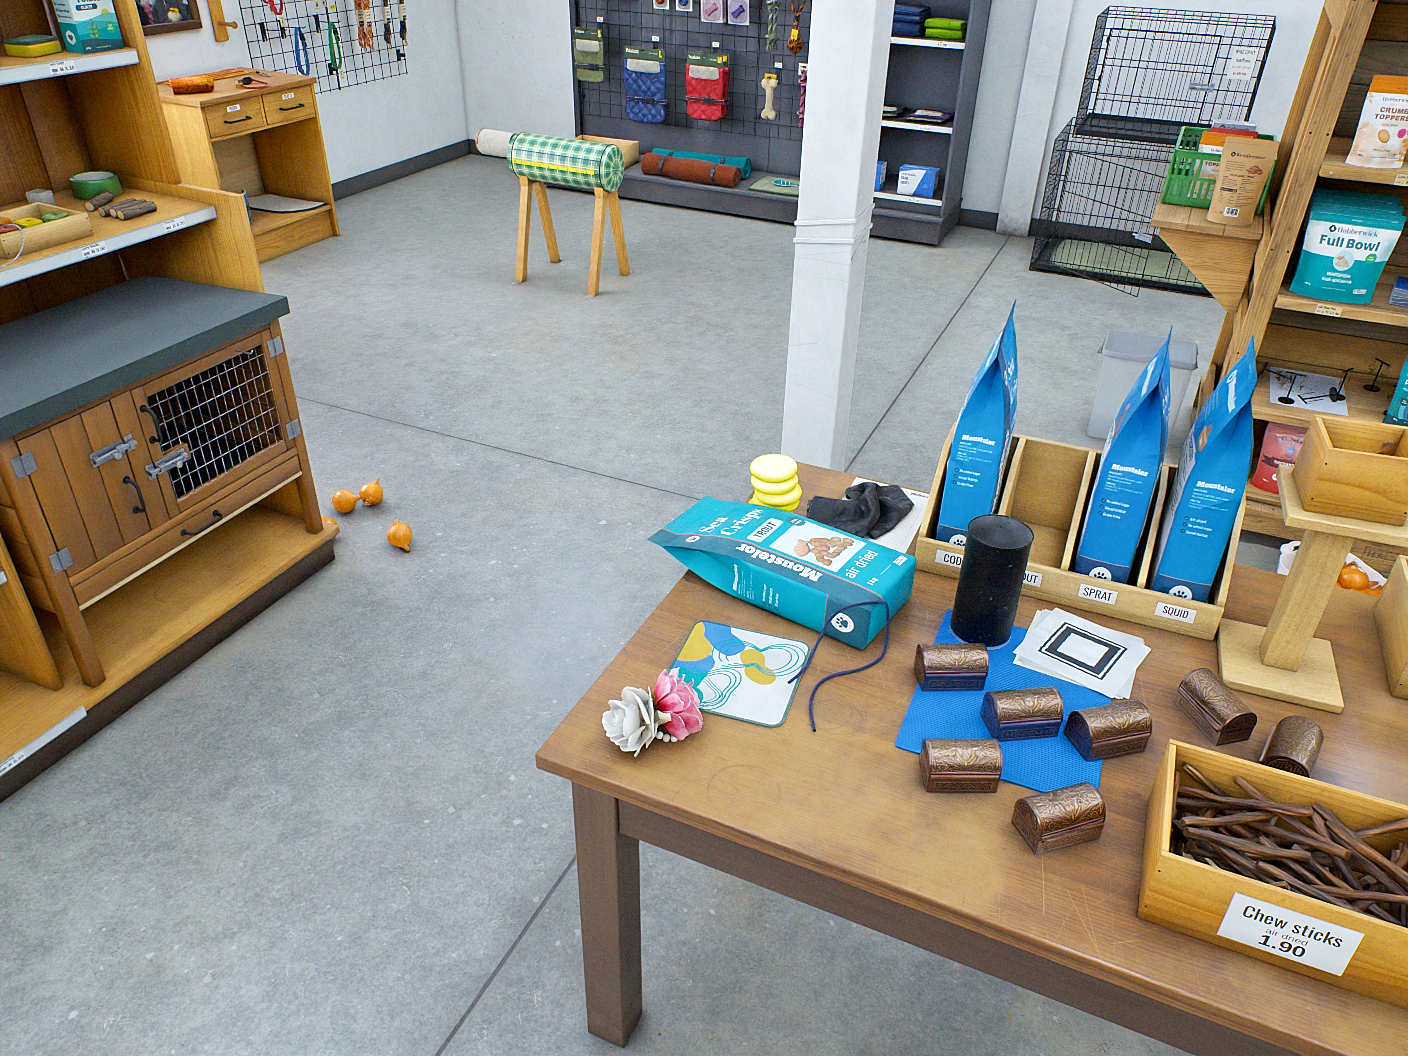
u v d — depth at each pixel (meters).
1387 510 1.450
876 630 1.707
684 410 4.006
